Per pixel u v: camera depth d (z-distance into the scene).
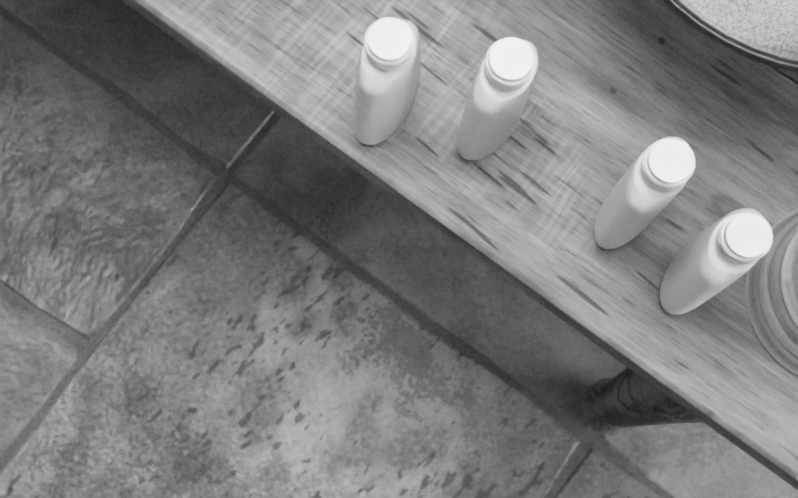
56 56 1.700
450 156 0.900
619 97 0.907
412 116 0.903
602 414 1.511
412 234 1.674
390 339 1.657
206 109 1.693
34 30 1.706
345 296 1.663
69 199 1.676
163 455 1.634
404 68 0.793
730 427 0.879
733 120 0.906
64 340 1.653
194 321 1.657
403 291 1.665
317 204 1.678
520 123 0.904
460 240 0.905
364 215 1.677
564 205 0.897
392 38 0.771
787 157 0.903
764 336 0.879
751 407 0.880
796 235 0.854
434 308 1.662
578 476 1.637
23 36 1.703
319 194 1.680
